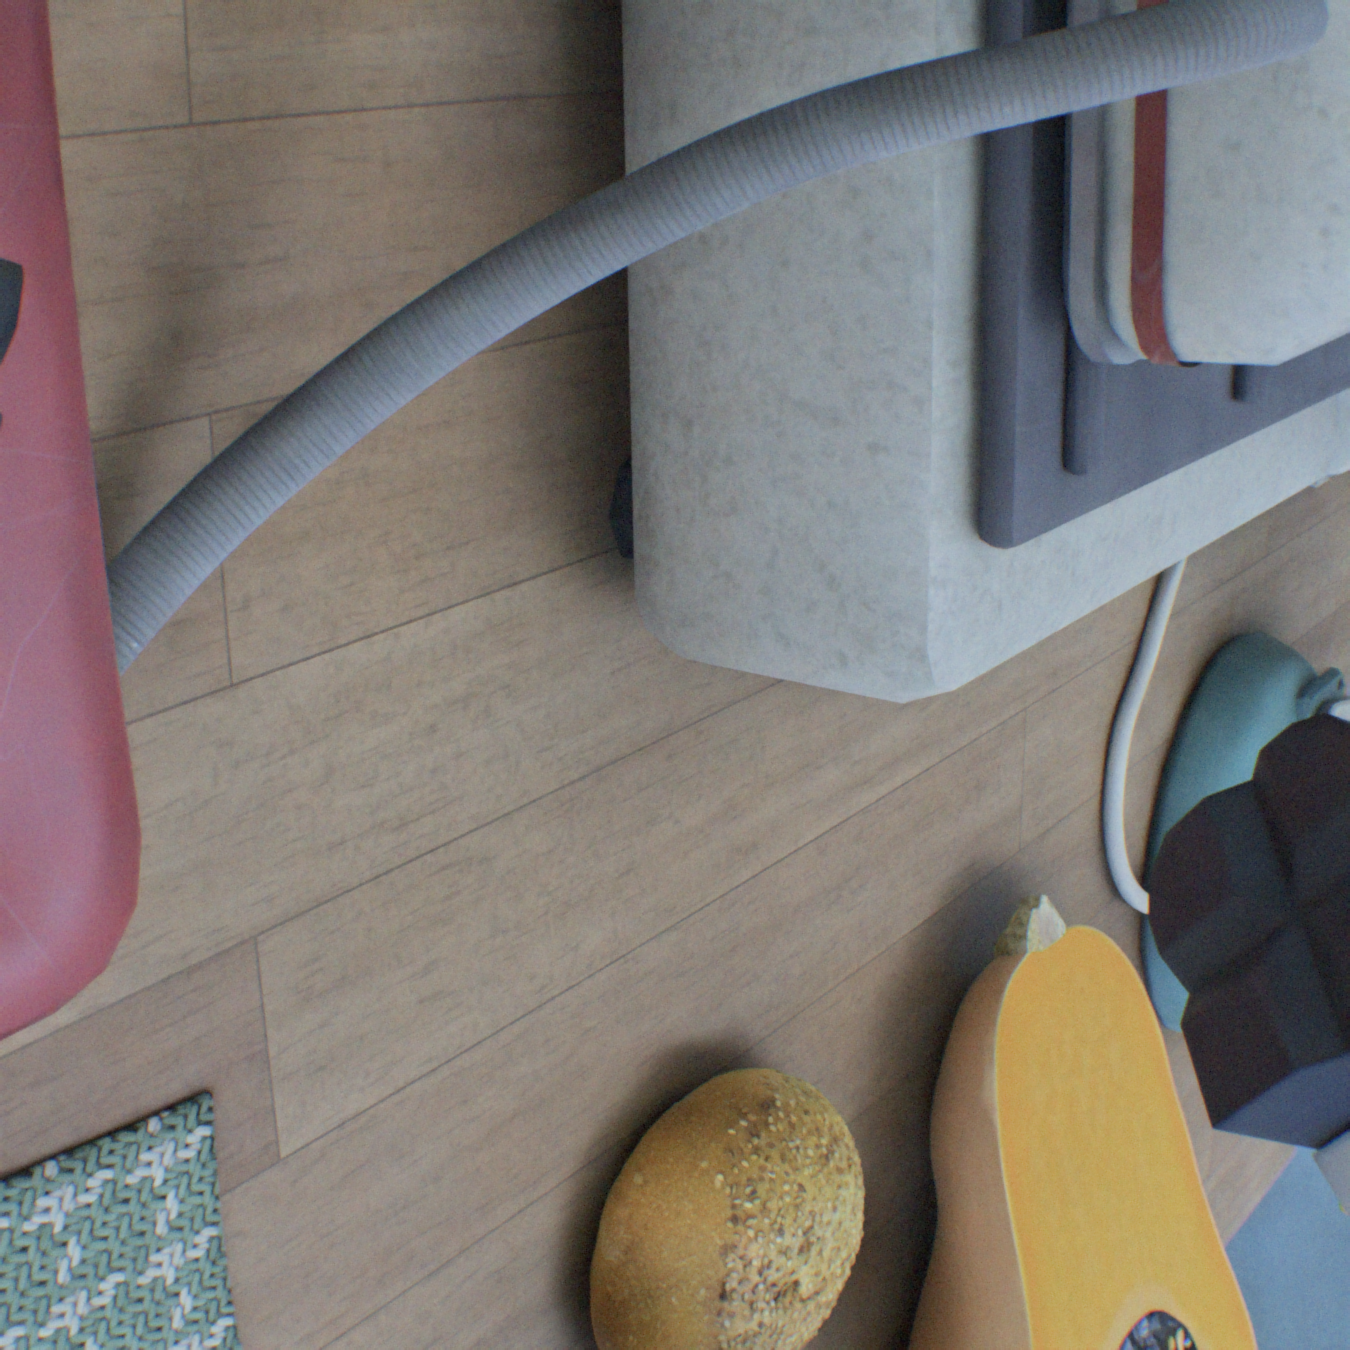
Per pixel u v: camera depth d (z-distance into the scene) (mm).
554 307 345
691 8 313
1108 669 574
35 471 166
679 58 317
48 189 162
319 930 324
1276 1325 1983
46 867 175
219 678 297
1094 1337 498
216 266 282
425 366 269
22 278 70
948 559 322
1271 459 436
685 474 339
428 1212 359
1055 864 567
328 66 292
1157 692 610
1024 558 339
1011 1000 494
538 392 345
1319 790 102
